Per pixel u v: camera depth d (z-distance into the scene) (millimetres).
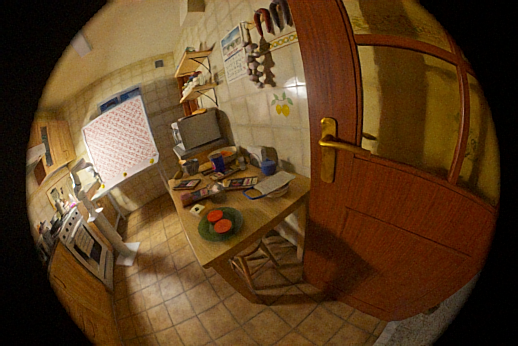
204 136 1170
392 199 270
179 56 1387
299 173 778
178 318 634
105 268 720
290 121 660
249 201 639
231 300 818
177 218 1720
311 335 509
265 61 569
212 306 769
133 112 1438
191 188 796
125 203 1871
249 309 748
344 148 266
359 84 221
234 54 674
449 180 130
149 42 921
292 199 606
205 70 1029
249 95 784
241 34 544
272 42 474
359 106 248
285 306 741
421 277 209
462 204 95
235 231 499
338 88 258
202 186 823
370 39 138
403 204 248
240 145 1142
